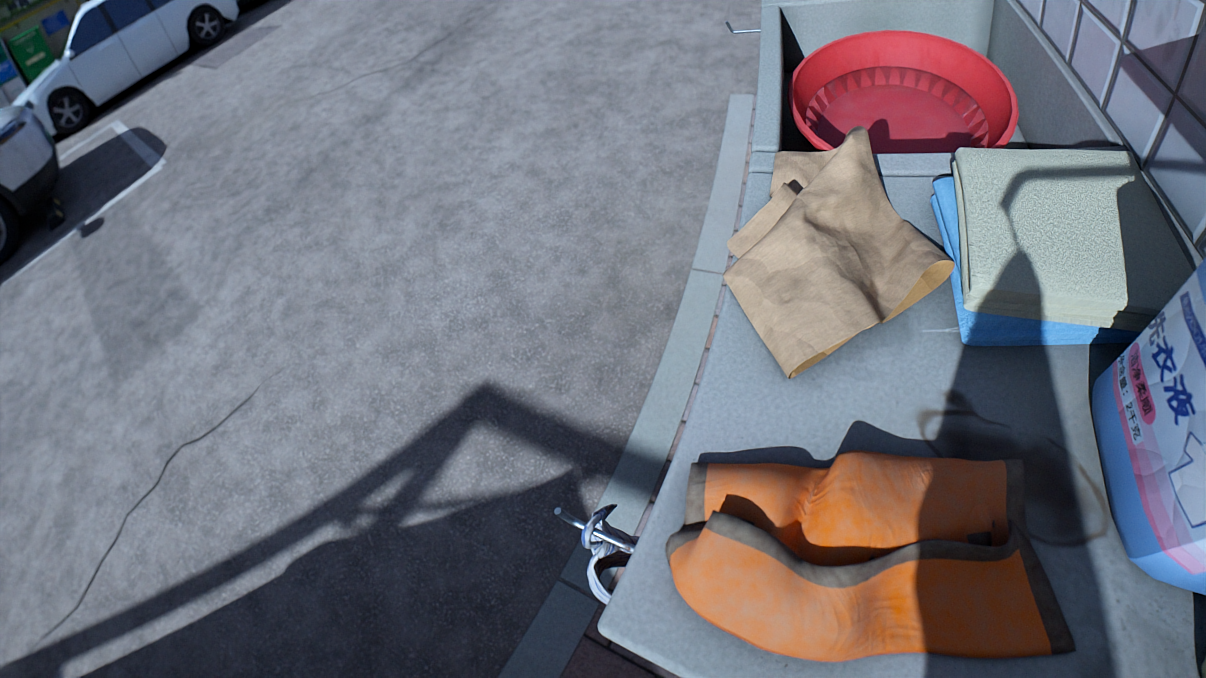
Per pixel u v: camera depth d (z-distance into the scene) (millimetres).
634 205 1406
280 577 610
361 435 967
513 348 1097
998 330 167
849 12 683
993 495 90
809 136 536
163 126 4098
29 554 612
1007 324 162
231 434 1036
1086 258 132
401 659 416
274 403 1126
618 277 1179
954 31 550
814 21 737
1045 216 176
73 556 630
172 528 740
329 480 852
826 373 243
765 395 257
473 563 586
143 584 579
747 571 134
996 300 171
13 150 2698
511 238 1503
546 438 820
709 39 2077
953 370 177
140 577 596
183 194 2661
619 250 1267
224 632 480
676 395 788
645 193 1431
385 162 2262
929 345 205
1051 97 312
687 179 1397
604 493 647
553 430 834
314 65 4097
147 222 2458
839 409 212
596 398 870
